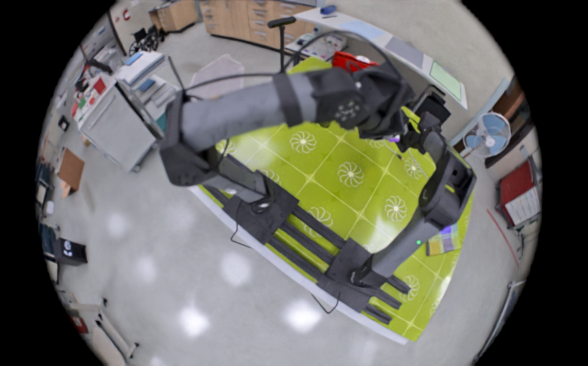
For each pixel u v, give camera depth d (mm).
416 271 590
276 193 650
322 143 765
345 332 1183
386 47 741
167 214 1476
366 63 725
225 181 361
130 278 1241
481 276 1244
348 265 563
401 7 615
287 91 211
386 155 756
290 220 657
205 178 294
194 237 1421
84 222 1371
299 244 630
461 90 695
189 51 2397
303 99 212
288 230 615
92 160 1671
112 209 1459
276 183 663
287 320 1224
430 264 597
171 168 238
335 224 655
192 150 239
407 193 699
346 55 706
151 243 1379
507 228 1398
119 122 1090
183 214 1482
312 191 694
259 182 473
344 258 571
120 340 872
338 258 575
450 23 456
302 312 1249
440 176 273
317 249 601
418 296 554
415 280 578
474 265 1306
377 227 652
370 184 708
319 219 660
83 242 1283
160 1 2246
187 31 2802
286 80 218
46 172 1229
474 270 1285
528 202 832
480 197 1591
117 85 1209
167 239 1402
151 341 1034
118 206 1475
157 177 1594
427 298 547
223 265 1357
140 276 1263
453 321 1104
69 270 1083
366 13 816
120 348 885
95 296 1076
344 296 537
